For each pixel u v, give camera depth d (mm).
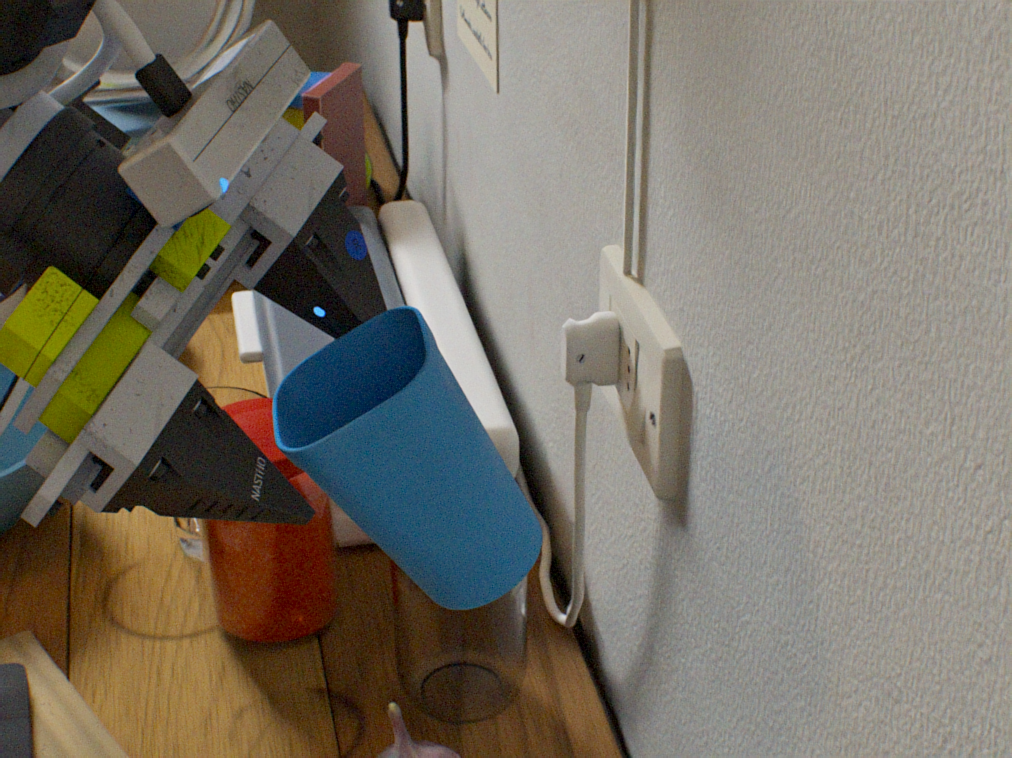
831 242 570
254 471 580
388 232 1332
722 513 727
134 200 575
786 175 607
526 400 1148
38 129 567
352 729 931
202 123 527
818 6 557
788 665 658
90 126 582
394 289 1236
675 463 789
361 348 637
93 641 997
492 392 1103
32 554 1075
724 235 686
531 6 1005
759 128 630
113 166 578
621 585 926
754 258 652
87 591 1041
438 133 1419
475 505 612
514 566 631
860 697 583
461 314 1200
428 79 1446
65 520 1110
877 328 538
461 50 1266
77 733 909
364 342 637
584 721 938
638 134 799
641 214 809
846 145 547
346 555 1078
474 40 1198
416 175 1580
